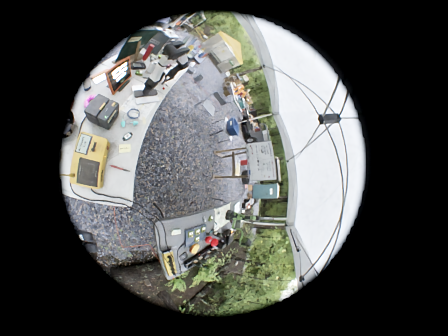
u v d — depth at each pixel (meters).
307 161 0.977
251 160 1.845
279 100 1.356
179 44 0.128
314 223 0.469
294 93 0.760
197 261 0.482
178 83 1.423
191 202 1.536
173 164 1.341
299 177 1.218
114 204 0.223
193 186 1.641
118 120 0.262
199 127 1.980
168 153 1.284
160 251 0.336
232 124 1.993
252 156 1.852
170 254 0.360
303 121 0.946
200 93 2.124
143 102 0.375
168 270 0.271
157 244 0.348
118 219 0.485
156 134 1.111
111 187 0.230
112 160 0.251
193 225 0.651
